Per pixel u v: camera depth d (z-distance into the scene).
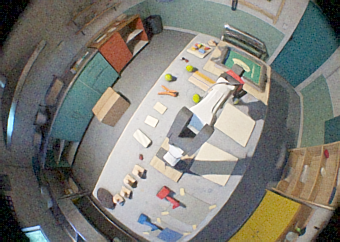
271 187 1.071
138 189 0.612
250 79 0.681
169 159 0.434
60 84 0.965
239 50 0.734
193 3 1.266
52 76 0.942
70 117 1.289
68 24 0.654
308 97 0.991
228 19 1.266
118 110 1.613
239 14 1.022
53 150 1.324
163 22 2.115
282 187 0.920
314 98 0.781
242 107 0.656
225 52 0.741
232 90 0.285
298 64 0.900
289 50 0.887
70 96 1.149
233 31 1.378
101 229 1.043
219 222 1.086
